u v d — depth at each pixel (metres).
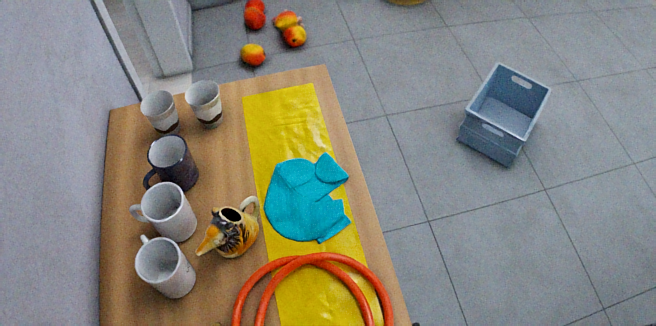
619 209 1.772
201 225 0.805
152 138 0.928
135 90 1.221
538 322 1.516
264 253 0.771
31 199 0.575
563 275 1.616
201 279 0.744
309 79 1.012
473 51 2.371
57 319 0.569
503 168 1.920
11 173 0.535
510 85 2.020
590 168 1.904
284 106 0.965
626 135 2.012
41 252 0.572
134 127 0.948
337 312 0.706
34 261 0.548
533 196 1.831
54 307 0.570
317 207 0.808
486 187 1.866
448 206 1.820
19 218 0.534
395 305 0.711
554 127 2.049
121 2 2.789
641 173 1.877
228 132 0.929
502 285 1.611
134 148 0.914
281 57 2.369
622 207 1.777
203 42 2.473
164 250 0.721
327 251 0.769
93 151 0.848
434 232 1.755
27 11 0.639
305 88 0.995
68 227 0.675
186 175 0.812
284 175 0.857
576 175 1.885
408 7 2.611
